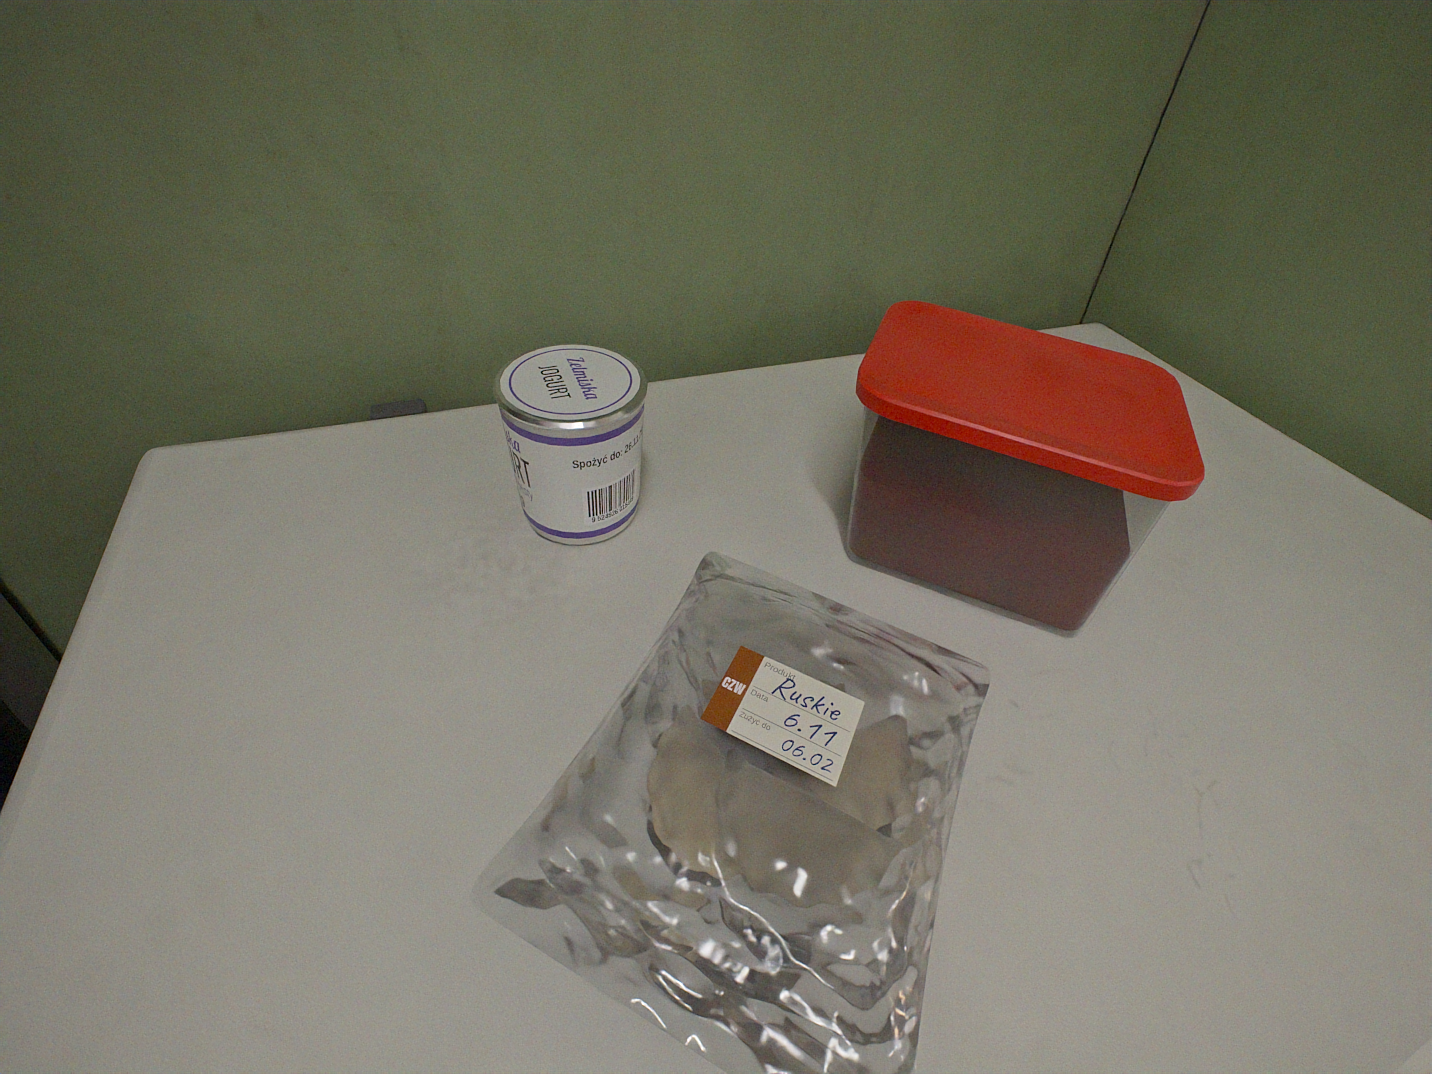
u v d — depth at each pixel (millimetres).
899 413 368
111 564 395
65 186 429
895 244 710
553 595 412
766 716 279
